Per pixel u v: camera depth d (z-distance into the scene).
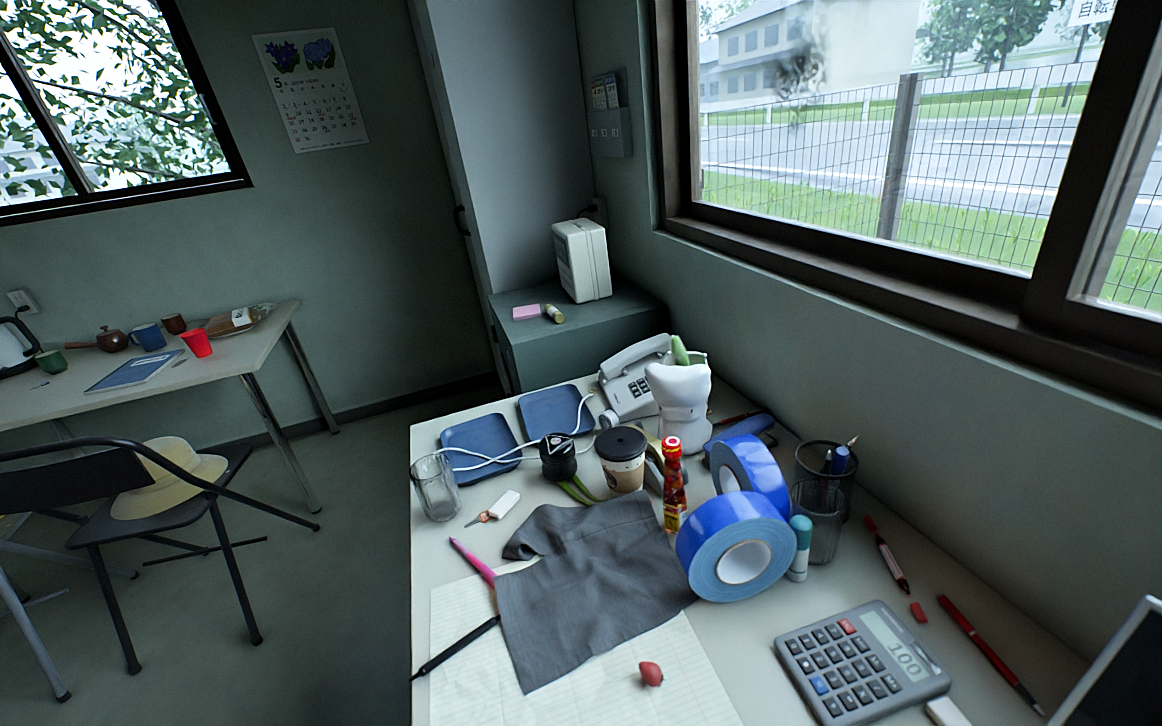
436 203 2.260
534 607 0.638
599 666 0.565
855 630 0.545
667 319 1.303
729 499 0.582
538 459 0.923
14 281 1.890
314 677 1.341
